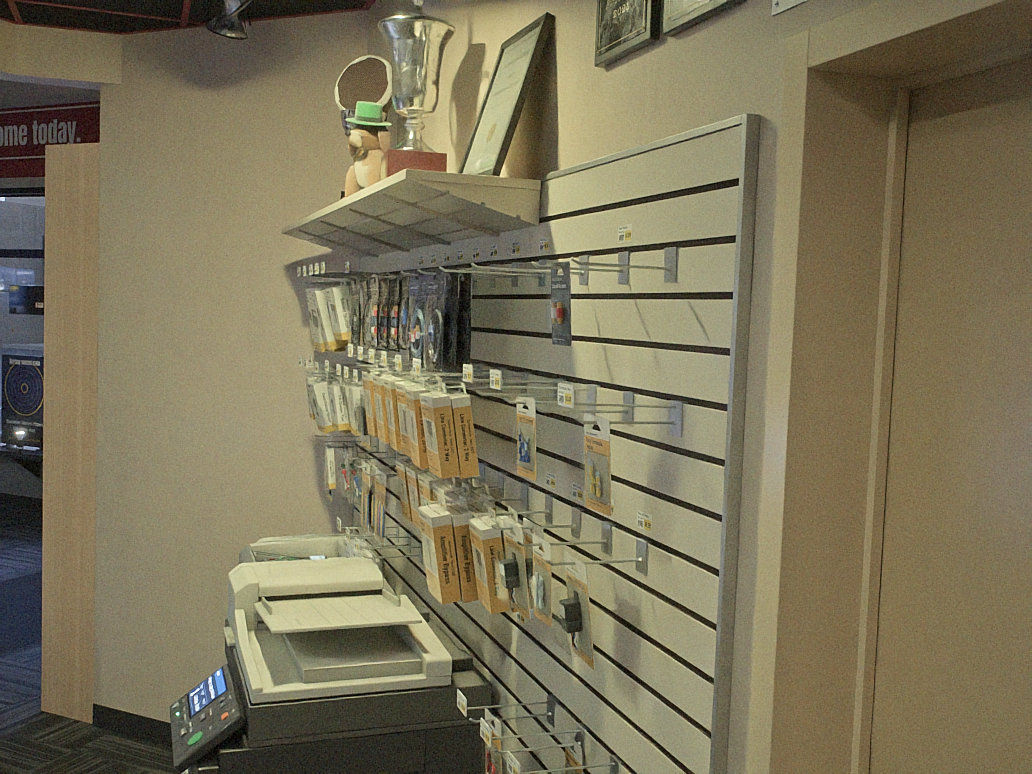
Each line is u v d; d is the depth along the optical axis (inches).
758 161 53.94
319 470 153.47
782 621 51.18
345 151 149.16
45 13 155.43
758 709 52.50
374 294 103.22
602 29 70.54
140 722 170.33
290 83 152.60
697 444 57.97
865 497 52.35
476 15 99.47
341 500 152.08
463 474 80.50
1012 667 44.60
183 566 165.20
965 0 39.93
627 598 65.93
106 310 169.64
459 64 104.55
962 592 47.34
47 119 339.43
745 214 53.87
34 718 177.19
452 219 88.49
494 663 89.95
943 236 48.72
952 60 46.89
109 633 172.50
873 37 44.90
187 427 163.61
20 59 162.00
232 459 160.15
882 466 51.94
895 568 51.51
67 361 174.42
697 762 57.55
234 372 159.25
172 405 164.69
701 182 57.91
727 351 56.13
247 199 156.78
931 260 49.44
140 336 166.84
